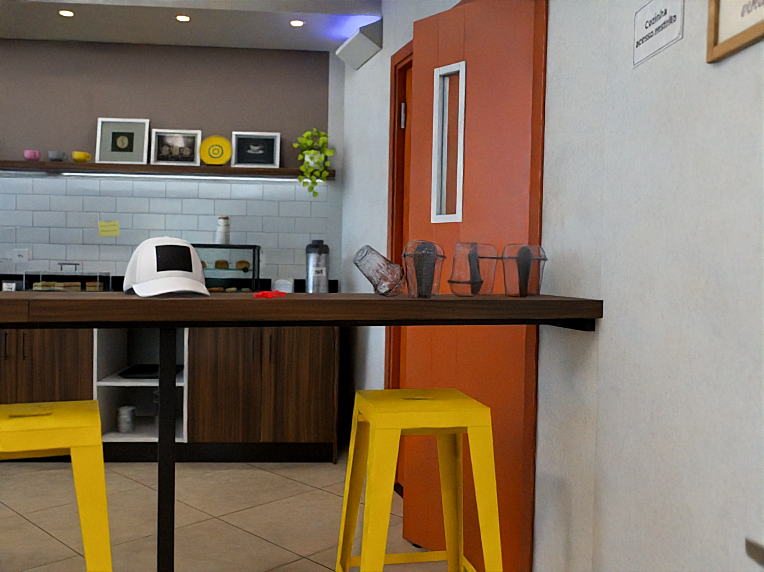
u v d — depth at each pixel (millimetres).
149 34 4345
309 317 1773
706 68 1492
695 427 1511
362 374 4219
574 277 2173
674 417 1603
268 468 3995
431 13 3259
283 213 4637
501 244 2581
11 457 1605
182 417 4586
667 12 1662
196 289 1754
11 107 4497
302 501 3463
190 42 4490
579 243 2150
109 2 3839
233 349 4033
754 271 1312
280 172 4428
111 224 4562
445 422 1860
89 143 4538
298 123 4622
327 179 4596
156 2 3856
